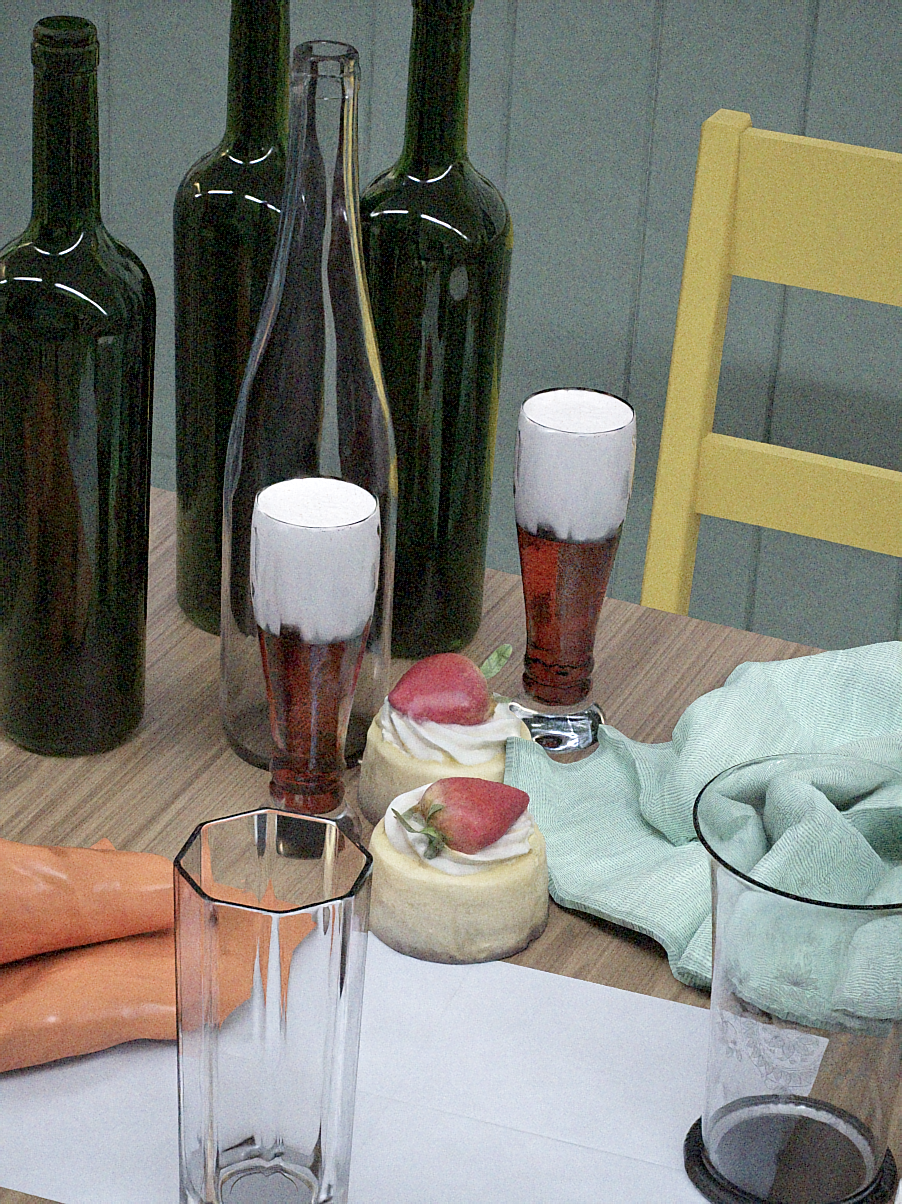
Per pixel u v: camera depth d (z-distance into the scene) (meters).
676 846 1.360
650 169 2.245
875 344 2.222
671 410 1.945
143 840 1.351
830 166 1.863
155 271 2.469
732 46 2.178
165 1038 1.210
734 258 1.910
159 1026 1.205
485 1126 1.183
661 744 1.439
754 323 2.257
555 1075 1.214
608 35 2.217
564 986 1.269
